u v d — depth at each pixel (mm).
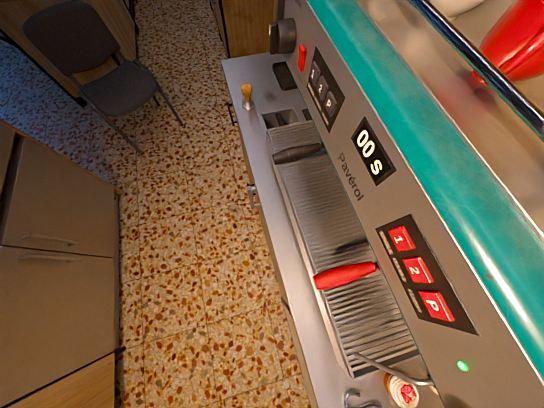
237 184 1656
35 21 1136
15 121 1883
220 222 1534
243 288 1363
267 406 1136
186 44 2324
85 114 1922
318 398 449
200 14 2549
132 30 2154
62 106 1957
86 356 959
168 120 1902
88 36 1317
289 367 1203
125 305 1319
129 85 1413
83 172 1228
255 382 1176
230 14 1588
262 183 648
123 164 1719
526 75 146
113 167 1707
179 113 1936
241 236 1496
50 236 878
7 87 2046
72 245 1032
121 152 1764
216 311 1311
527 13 128
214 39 2363
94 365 984
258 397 1150
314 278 299
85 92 1365
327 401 447
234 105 772
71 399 846
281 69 844
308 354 479
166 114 1930
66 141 1803
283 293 1012
